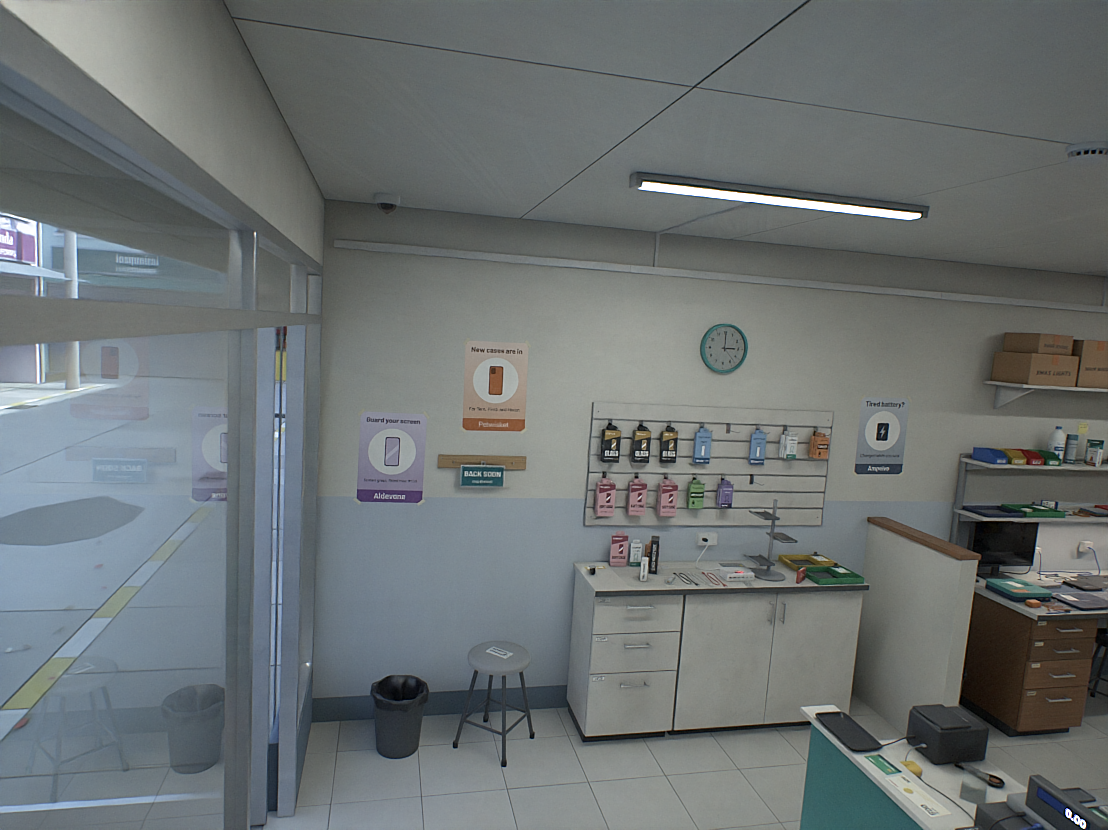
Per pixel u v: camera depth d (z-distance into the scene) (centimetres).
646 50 143.4
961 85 151.1
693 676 385.7
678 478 412.3
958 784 215.8
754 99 168.1
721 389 413.1
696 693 387.5
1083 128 173.7
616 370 397.5
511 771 354.1
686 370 406.8
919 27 125.4
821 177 241.1
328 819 312.2
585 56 148.5
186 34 110.7
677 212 326.7
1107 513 460.9
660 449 405.5
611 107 180.6
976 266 440.3
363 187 314.5
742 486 422.2
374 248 358.3
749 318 411.2
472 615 397.5
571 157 235.4
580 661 388.8
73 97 72.5
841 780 214.6
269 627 295.1
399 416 374.3
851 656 406.8
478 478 383.6
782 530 434.2
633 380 400.5
